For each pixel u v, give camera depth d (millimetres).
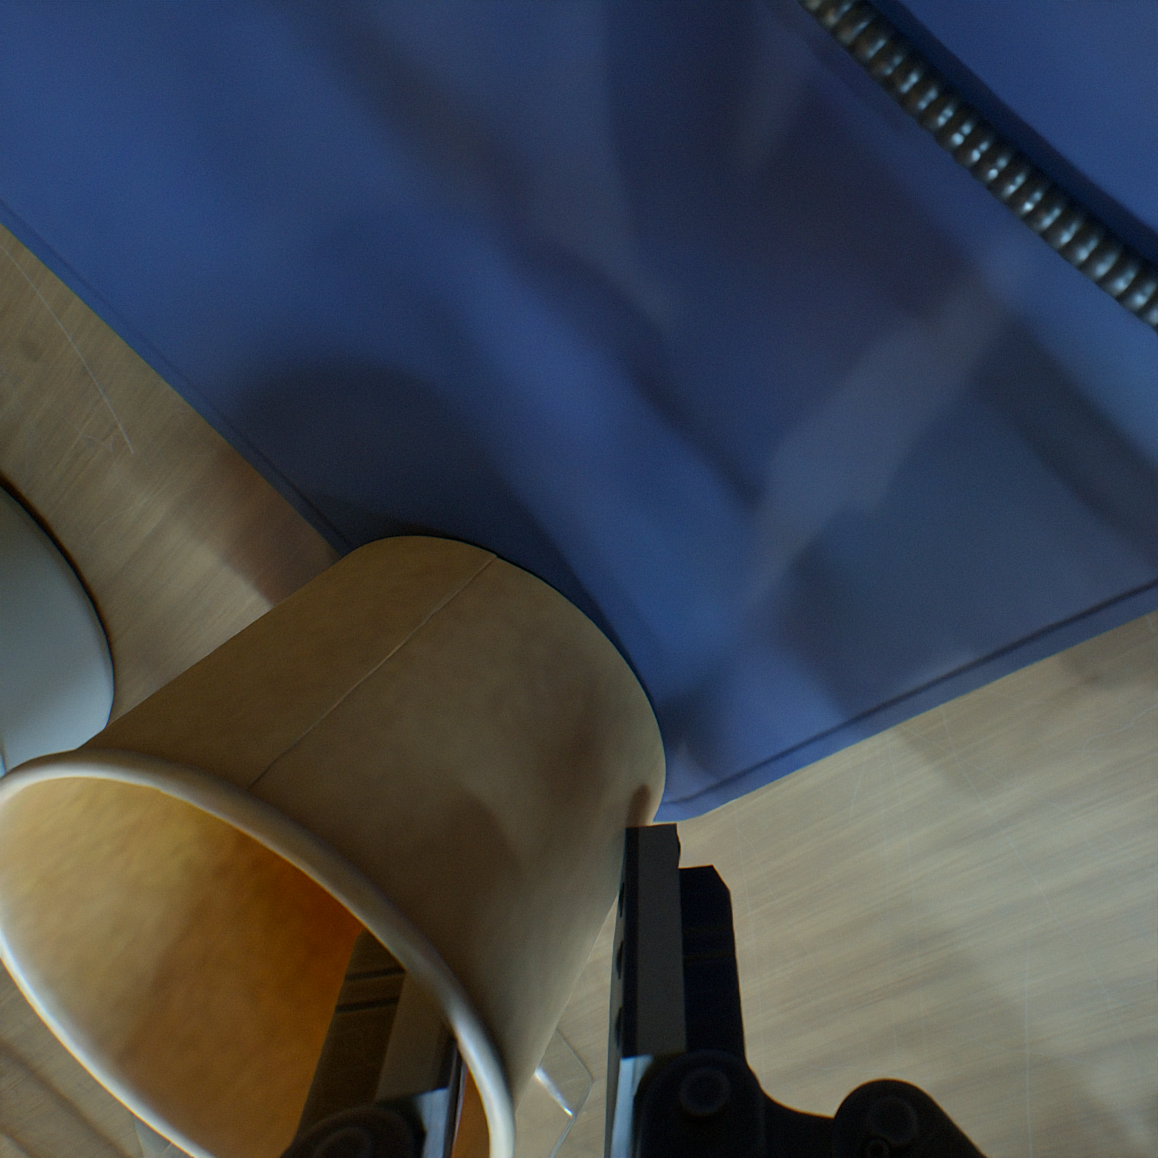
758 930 187
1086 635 137
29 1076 304
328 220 151
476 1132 155
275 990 174
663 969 138
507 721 148
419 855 133
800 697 158
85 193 163
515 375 151
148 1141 297
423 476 165
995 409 129
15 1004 290
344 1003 136
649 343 141
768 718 162
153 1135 295
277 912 179
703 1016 138
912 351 129
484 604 158
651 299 139
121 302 170
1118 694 143
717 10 120
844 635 151
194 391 174
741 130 125
